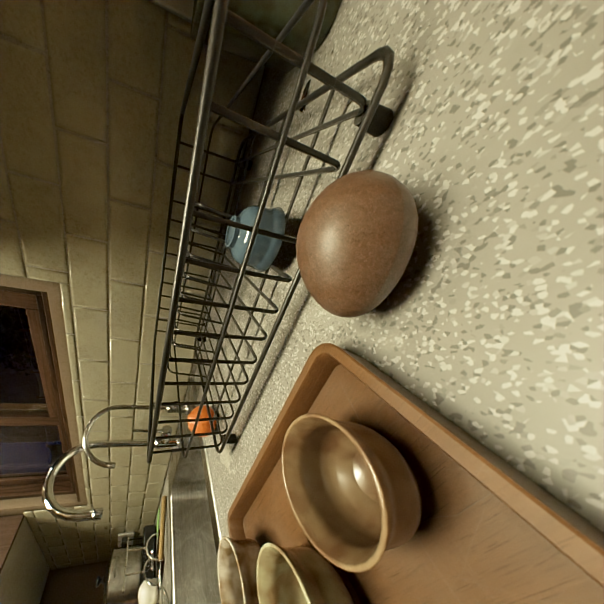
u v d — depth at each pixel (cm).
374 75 16.1
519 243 8.9
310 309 20.2
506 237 9.3
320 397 17.3
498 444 8.9
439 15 12.4
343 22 19.6
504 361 9.0
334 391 16.1
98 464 53.7
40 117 33.6
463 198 10.7
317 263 11.9
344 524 11.9
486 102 10.2
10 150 35.0
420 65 13.1
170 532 75.1
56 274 45.9
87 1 28.8
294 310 22.4
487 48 10.4
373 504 12.0
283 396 22.8
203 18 15.0
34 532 106.0
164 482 103.5
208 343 52.6
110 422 73.8
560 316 7.9
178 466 75.4
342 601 11.7
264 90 34.9
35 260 43.8
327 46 21.4
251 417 28.9
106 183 39.4
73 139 35.6
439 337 11.1
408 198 10.3
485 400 9.4
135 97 34.3
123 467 89.6
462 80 11.2
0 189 37.2
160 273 49.8
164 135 37.3
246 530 26.2
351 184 10.8
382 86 12.8
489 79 10.2
